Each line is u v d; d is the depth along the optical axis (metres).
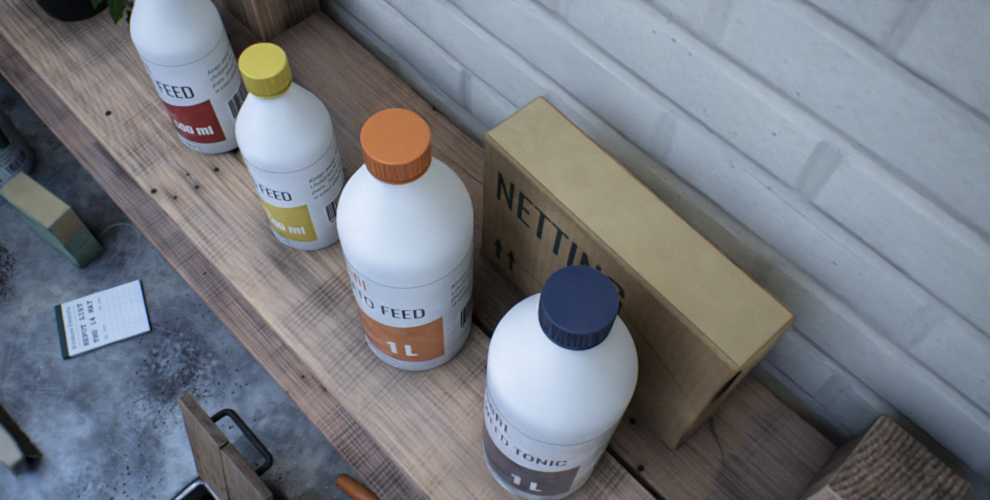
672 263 0.505
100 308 1.479
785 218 0.536
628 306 0.533
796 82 0.459
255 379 1.429
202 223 0.708
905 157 0.435
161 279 1.521
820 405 0.648
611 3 0.530
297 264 0.691
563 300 0.401
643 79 0.554
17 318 1.476
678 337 0.505
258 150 0.579
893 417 0.586
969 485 0.532
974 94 0.381
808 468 0.615
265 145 0.576
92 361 1.439
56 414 1.391
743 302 0.493
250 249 0.697
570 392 0.433
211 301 1.032
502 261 0.665
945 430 0.548
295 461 1.361
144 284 1.515
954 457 0.564
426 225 0.483
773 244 0.562
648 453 0.619
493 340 0.470
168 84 0.659
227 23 0.823
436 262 0.499
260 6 0.774
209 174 0.734
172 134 0.754
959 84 0.383
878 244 0.488
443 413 0.630
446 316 0.570
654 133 0.582
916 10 0.380
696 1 0.478
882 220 0.472
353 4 0.816
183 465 1.354
